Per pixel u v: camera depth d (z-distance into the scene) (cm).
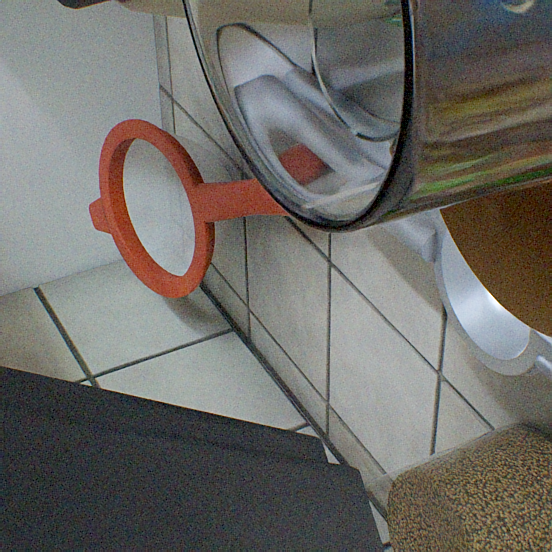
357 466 71.3
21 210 83.9
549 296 21.5
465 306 47.4
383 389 64.6
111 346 82.0
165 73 81.1
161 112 84.3
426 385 59.8
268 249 73.7
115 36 79.9
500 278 22.8
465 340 47.2
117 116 83.4
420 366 59.7
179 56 77.6
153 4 43.2
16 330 83.5
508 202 21.8
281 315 75.1
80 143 83.2
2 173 81.5
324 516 5.1
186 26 74.8
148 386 78.6
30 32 76.8
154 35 80.8
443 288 47.6
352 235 62.2
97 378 79.3
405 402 62.6
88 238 88.0
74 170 84.2
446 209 23.8
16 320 84.4
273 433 5.3
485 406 55.0
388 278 59.9
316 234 66.4
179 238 79.3
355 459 71.2
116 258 90.3
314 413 75.1
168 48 79.3
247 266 78.5
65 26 77.8
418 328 58.6
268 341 78.7
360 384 67.2
